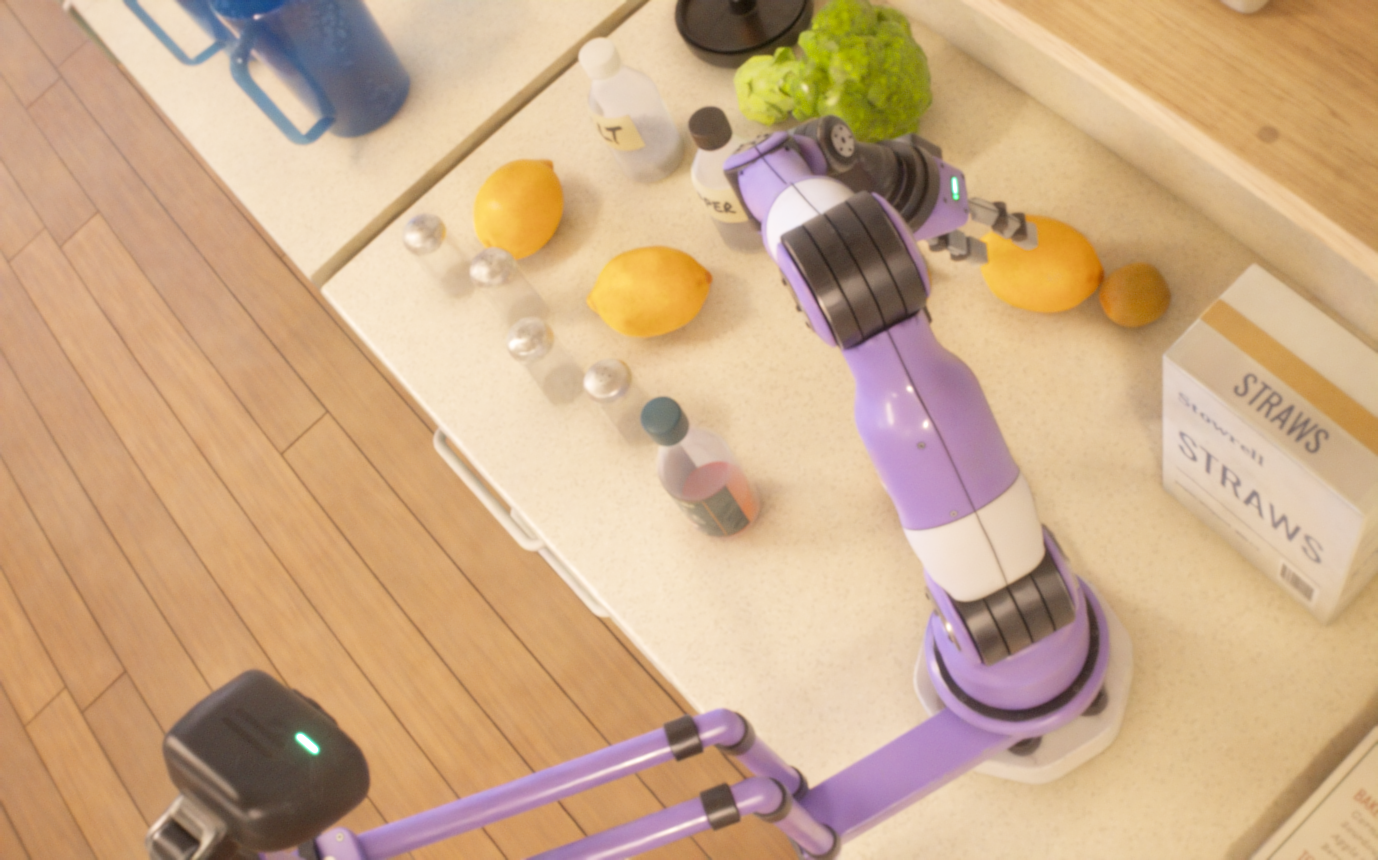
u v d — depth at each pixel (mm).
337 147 1443
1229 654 994
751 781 765
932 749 938
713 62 1333
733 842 1948
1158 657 1008
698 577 1136
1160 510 1053
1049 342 1135
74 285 2762
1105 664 919
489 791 782
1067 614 820
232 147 1489
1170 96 616
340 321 2520
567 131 1364
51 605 2447
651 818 762
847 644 1079
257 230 2676
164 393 2571
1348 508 809
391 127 1432
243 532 2391
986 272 1125
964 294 1174
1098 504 1069
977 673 877
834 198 752
